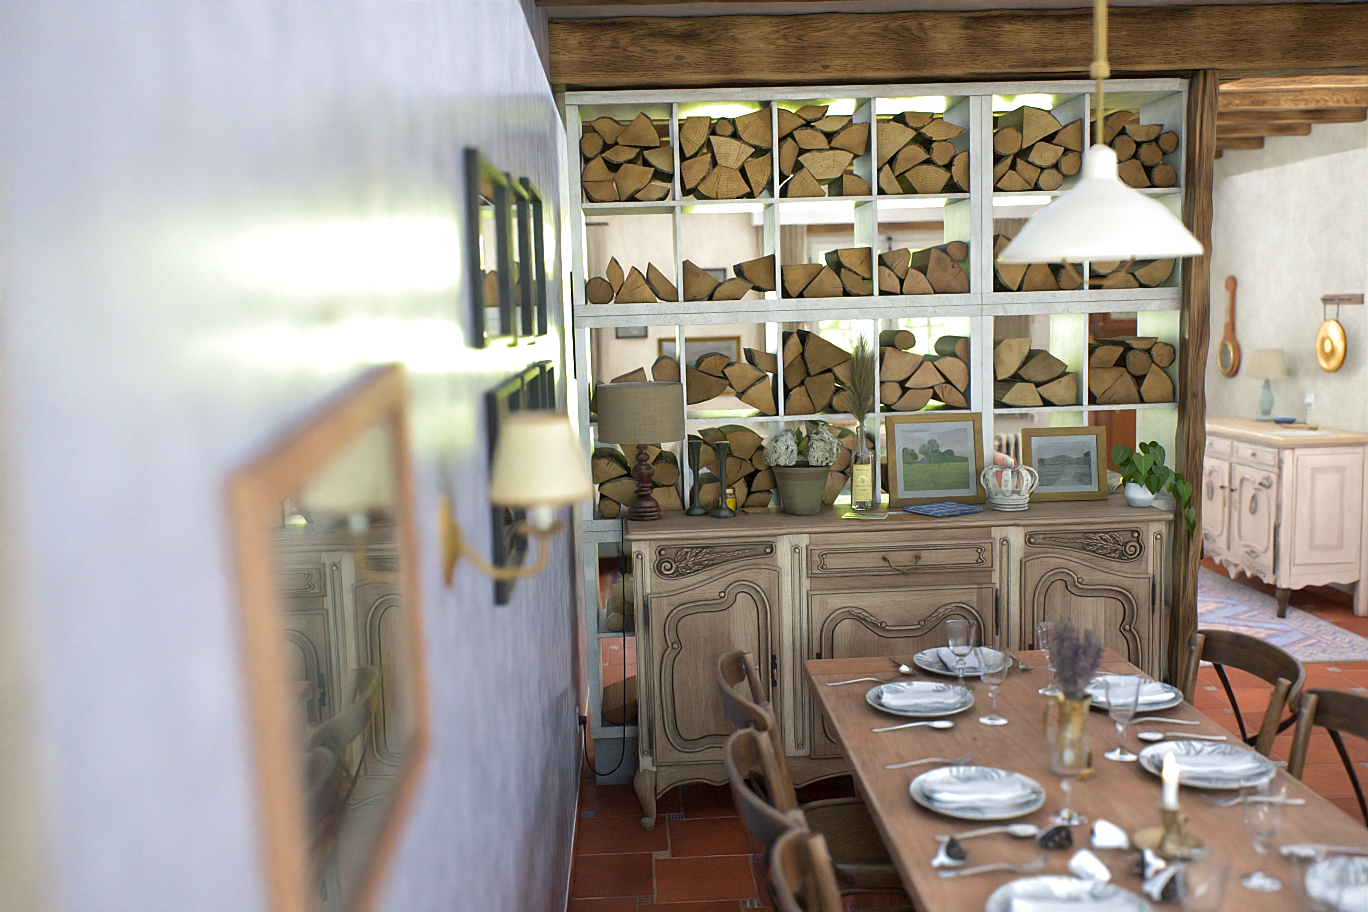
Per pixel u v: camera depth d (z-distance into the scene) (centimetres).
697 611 429.4
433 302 158.6
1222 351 855.2
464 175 193.8
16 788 50.9
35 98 52.7
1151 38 447.8
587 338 473.6
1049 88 457.0
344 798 99.6
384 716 116.1
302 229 95.6
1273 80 569.9
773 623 430.6
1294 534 692.1
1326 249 730.0
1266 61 450.0
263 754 78.0
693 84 449.1
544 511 160.5
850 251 465.2
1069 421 488.1
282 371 88.7
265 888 79.8
